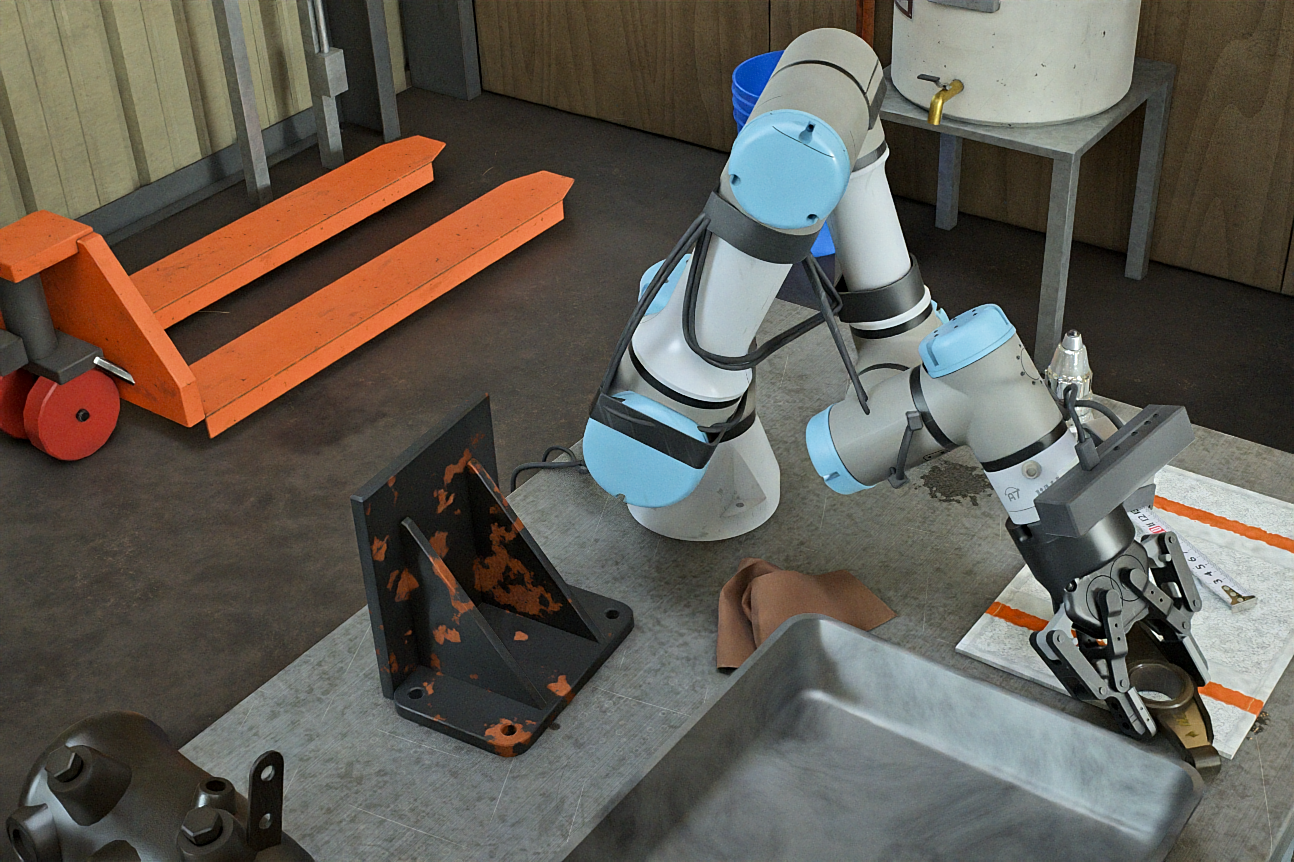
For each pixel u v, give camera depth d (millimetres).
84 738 1025
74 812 984
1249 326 3361
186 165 4030
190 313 3513
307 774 1168
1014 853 1079
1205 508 1371
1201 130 3380
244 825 972
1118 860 1071
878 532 1369
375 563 1157
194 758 1185
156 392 3077
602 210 3910
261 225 3730
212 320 3553
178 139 3988
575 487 1439
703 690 1222
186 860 930
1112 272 3567
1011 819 1103
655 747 1176
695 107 4117
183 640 2691
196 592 2792
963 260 3638
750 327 1157
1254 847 1079
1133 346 3316
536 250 3757
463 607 1179
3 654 2681
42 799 1013
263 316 3558
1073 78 3036
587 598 1295
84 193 3813
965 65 3048
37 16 3580
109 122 3812
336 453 3117
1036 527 1123
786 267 1129
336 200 3820
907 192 3868
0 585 2829
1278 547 1325
